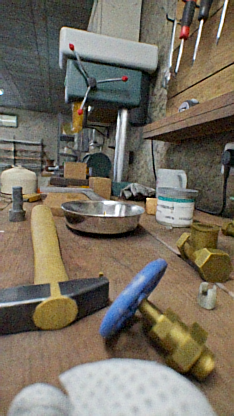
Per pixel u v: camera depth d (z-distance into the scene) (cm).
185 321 18.0
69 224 37.6
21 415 8.9
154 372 7.5
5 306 15.0
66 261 27.2
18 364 13.3
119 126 108.5
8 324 15.2
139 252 31.6
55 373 12.9
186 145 81.1
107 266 26.6
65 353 14.2
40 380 12.4
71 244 32.9
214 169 66.8
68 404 9.1
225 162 52.4
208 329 17.3
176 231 43.6
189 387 7.4
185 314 18.8
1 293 16.1
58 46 265.5
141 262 28.3
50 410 8.6
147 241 36.5
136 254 30.8
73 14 207.1
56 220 45.9
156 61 100.5
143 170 120.4
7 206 56.3
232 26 54.8
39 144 630.8
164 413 6.6
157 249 33.2
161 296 21.2
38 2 194.7
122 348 14.9
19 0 193.8
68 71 95.1
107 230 35.1
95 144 225.8
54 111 605.0
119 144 109.4
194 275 25.8
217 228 26.5
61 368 13.2
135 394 7.0
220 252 24.4
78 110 92.8
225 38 57.0
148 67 100.4
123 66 99.5
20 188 42.9
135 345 15.2
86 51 93.2
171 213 46.3
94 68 96.8
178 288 22.8
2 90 442.5
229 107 42.6
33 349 14.4
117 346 15.0
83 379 8.3
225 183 53.5
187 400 6.9
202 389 12.5
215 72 60.3
